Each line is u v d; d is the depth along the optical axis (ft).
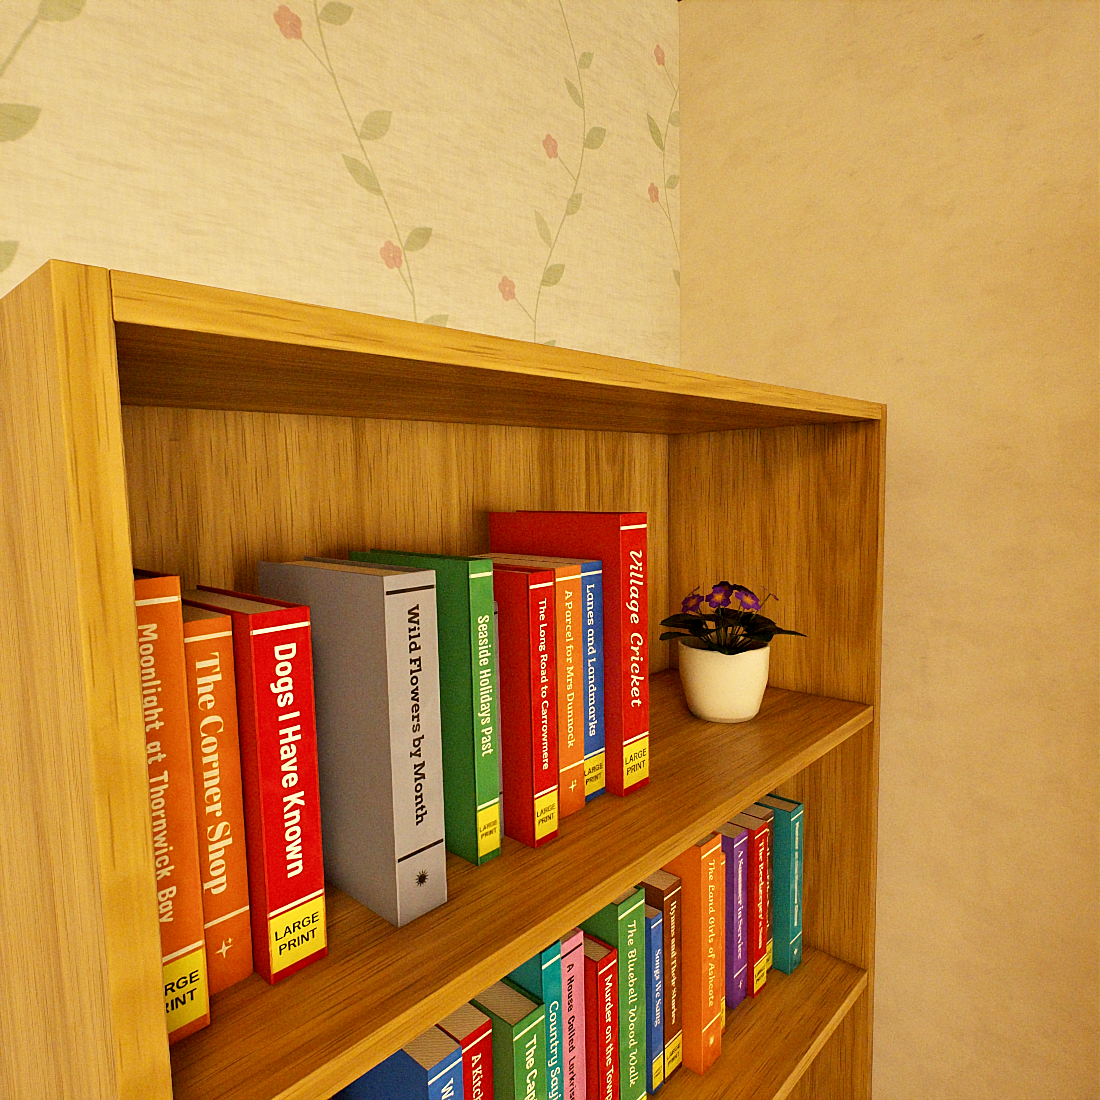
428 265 2.409
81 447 0.830
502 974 1.380
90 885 0.901
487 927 1.442
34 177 1.622
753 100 3.156
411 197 2.348
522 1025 1.747
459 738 1.677
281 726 1.275
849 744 2.849
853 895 2.888
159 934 0.921
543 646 1.730
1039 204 2.503
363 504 2.164
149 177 1.790
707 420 2.525
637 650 2.030
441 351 1.195
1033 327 2.544
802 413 2.323
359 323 1.082
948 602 2.801
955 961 2.892
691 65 3.340
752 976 2.729
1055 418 2.523
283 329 0.997
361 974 1.311
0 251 1.585
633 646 2.015
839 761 2.881
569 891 1.562
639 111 3.185
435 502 2.358
